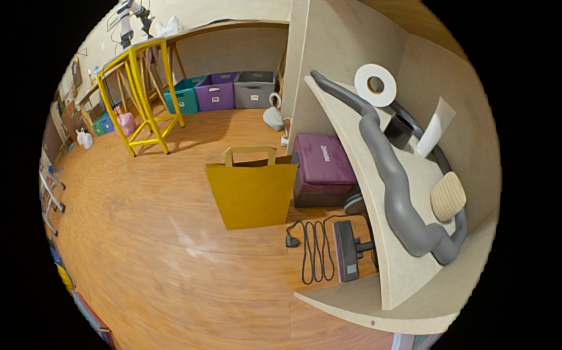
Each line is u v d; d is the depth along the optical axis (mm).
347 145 235
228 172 395
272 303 434
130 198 629
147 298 344
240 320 379
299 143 593
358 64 391
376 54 331
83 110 614
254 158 850
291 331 356
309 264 533
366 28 251
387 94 308
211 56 1207
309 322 379
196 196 686
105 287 256
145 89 867
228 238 582
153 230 552
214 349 269
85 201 519
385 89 303
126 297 295
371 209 167
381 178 189
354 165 215
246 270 510
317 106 574
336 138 627
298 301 439
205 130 995
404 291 89
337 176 497
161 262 471
